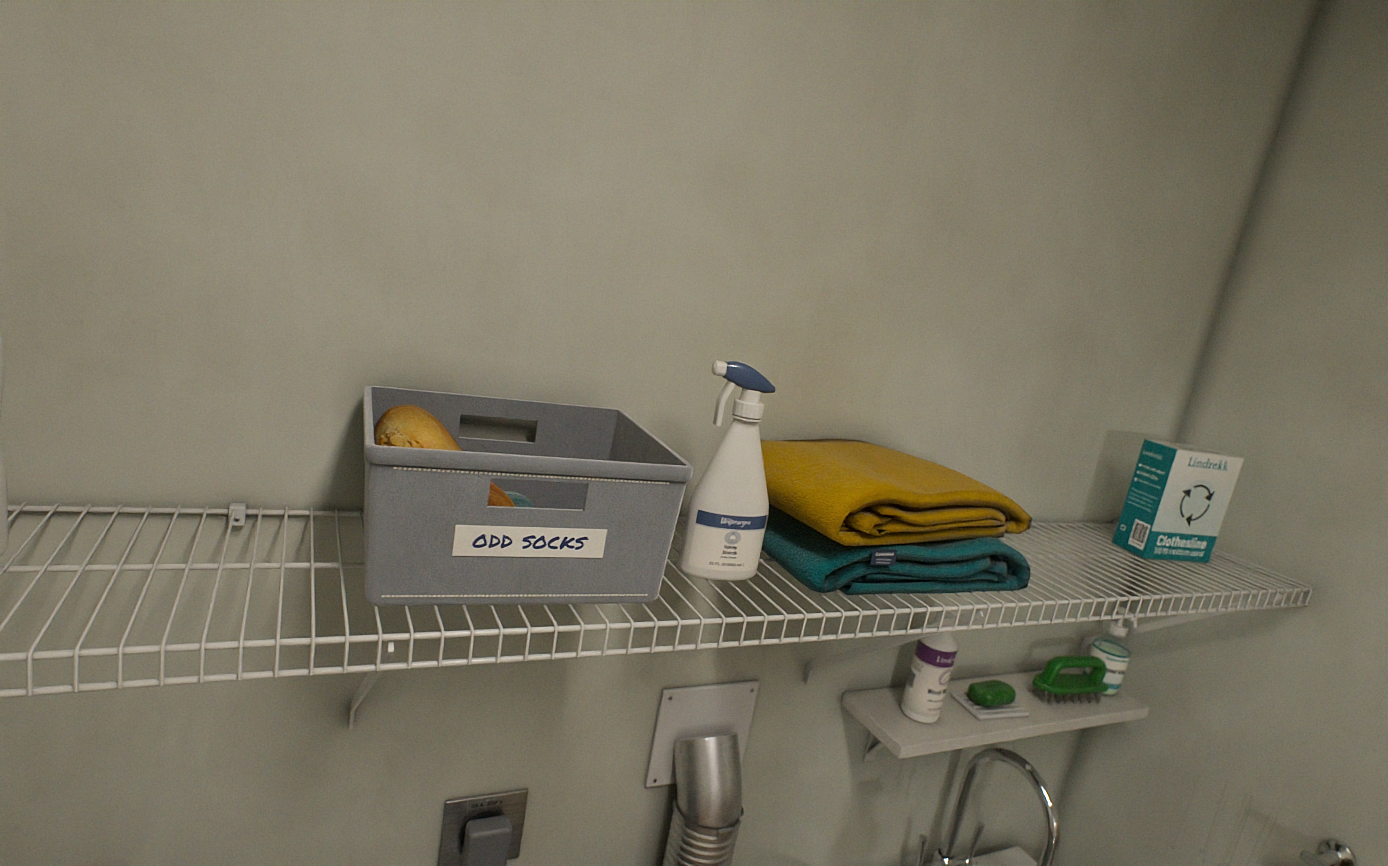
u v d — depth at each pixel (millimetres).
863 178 1093
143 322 785
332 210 828
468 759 1082
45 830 879
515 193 902
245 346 829
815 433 1180
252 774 959
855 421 1206
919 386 1241
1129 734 1623
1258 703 1413
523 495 876
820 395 1164
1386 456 1269
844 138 1063
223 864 976
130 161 746
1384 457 1272
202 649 601
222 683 914
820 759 1384
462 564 716
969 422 1310
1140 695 1607
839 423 1194
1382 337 1283
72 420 783
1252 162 1433
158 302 786
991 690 1370
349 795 1022
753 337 1089
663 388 1052
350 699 986
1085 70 1208
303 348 853
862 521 898
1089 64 1208
